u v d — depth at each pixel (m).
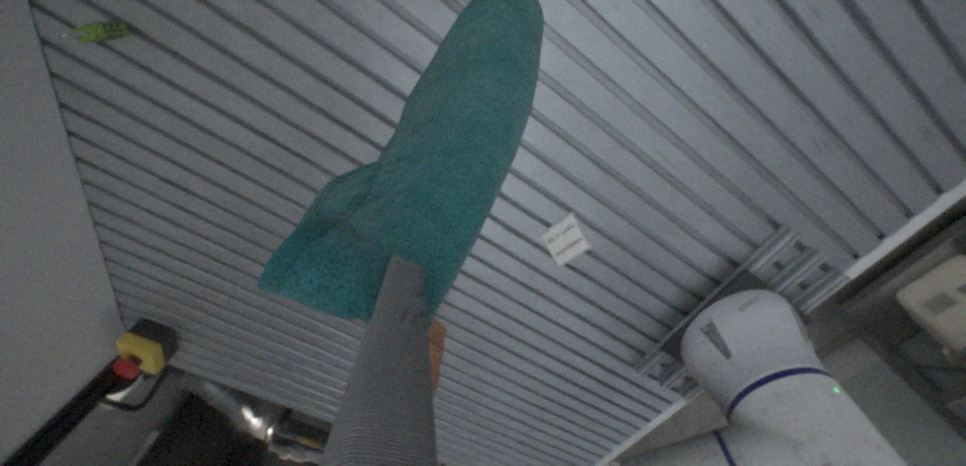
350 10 0.357
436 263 0.082
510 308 0.582
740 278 0.490
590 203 0.466
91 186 0.491
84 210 0.504
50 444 0.554
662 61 0.369
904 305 1.301
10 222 0.419
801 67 0.366
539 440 0.825
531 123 0.411
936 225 1.295
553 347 0.632
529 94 0.150
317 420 2.297
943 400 1.089
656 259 0.512
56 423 0.571
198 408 2.088
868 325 1.426
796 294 0.536
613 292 0.565
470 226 0.093
